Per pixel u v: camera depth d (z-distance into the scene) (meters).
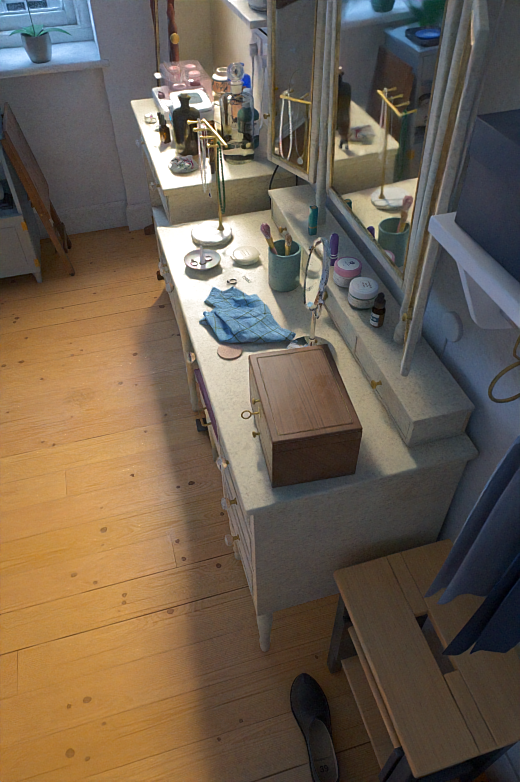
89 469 2.031
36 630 1.643
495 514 0.792
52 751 1.434
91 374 2.363
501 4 0.773
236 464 1.093
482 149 0.573
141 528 1.865
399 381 1.119
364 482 1.063
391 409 1.154
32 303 2.700
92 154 2.880
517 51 0.823
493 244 0.595
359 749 1.426
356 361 1.284
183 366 2.387
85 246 3.033
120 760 1.419
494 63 0.874
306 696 1.474
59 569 1.771
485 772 1.384
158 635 1.627
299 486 1.056
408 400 1.084
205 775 1.394
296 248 1.439
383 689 1.057
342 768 1.399
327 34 1.217
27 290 2.772
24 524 1.882
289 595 1.353
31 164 2.569
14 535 1.855
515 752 1.257
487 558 0.901
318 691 1.489
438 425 1.090
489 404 1.076
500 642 0.907
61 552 1.811
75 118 2.745
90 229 3.128
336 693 1.516
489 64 0.885
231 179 1.725
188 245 1.623
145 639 1.620
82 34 2.735
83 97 2.693
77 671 1.564
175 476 2.004
